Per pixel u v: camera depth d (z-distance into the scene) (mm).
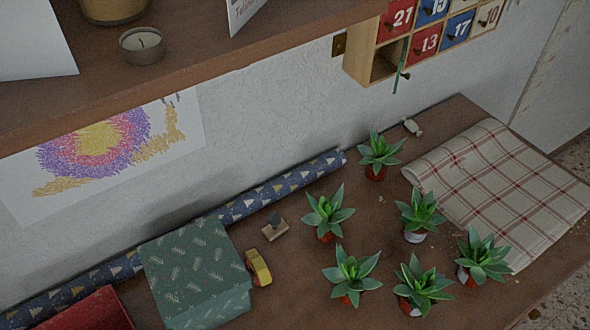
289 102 822
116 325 751
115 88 383
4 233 649
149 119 665
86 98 374
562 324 1637
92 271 777
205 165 801
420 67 999
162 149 717
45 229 687
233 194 904
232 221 869
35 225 672
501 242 857
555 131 1934
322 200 821
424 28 793
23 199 628
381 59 855
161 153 721
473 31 892
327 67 820
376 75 822
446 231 881
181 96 671
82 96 376
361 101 952
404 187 954
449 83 1122
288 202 926
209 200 872
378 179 958
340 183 960
